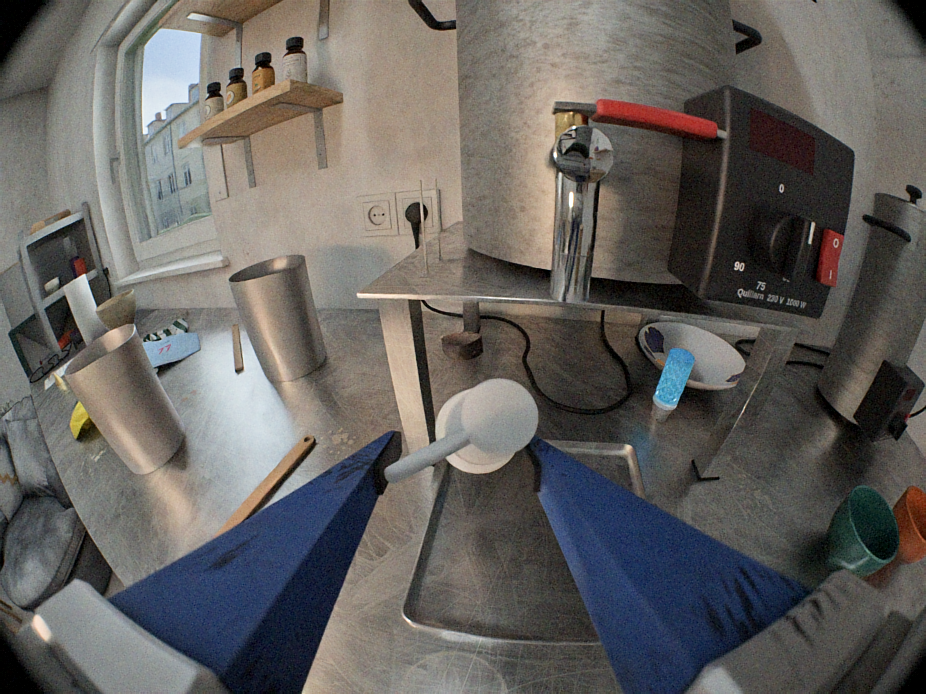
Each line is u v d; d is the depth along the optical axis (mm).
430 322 590
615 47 110
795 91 237
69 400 340
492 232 219
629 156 143
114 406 203
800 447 257
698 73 107
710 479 255
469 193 232
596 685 120
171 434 285
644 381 412
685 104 118
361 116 459
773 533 181
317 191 550
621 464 291
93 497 186
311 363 449
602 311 548
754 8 169
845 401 260
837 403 277
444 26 218
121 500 203
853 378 246
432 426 297
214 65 383
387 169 510
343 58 394
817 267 102
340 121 467
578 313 596
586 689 119
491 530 241
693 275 141
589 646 148
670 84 114
